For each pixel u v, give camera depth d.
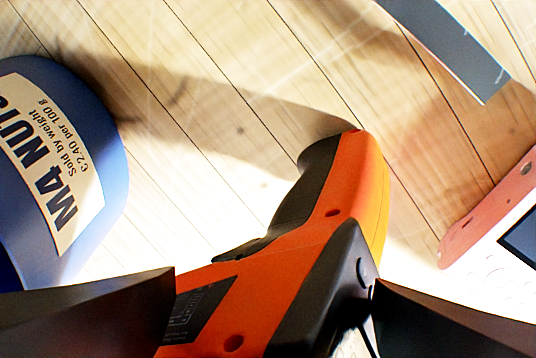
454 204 0.201
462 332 0.062
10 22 0.223
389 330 0.092
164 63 0.209
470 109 0.177
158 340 0.097
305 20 0.180
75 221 0.192
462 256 0.180
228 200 0.239
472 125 0.180
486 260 0.177
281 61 0.192
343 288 0.098
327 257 0.105
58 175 0.183
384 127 0.193
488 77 0.142
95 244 0.225
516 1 0.149
